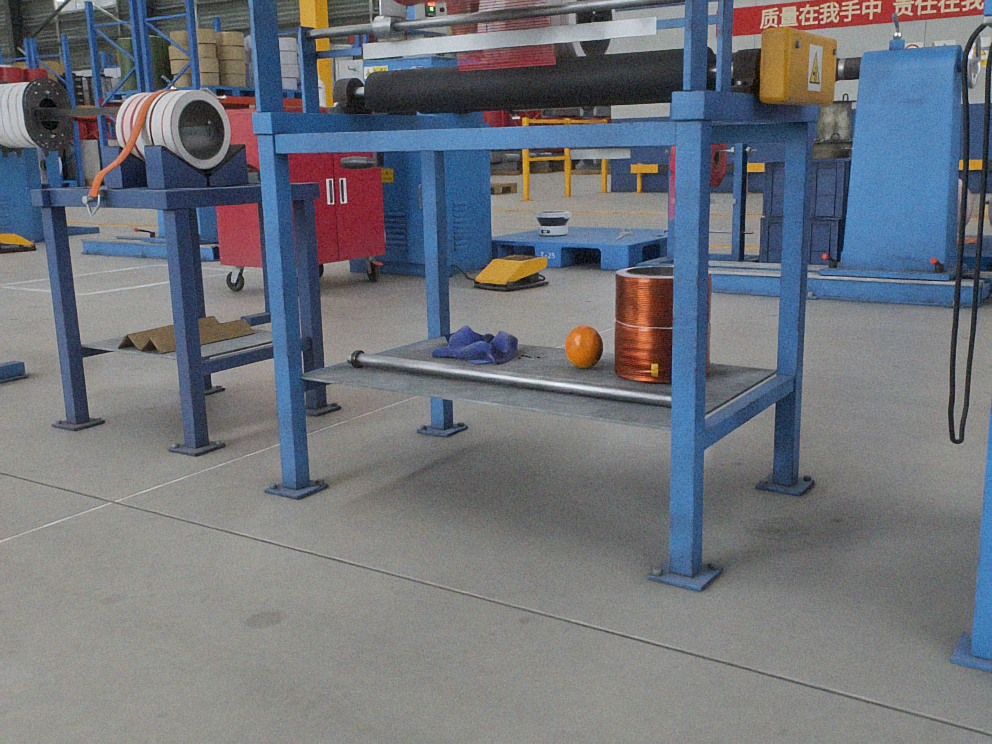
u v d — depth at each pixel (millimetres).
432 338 2410
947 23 11739
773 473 2011
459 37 1803
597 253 6054
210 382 2924
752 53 1603
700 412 1546
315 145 1841
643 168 13890
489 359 2100
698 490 1572
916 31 11926
